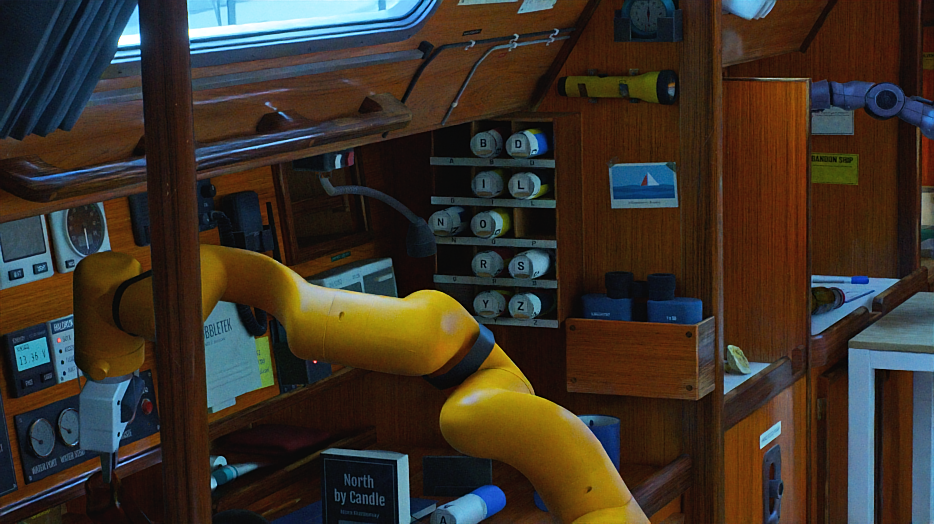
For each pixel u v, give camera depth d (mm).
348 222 3365
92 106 2144
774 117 3821
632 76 3237
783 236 3851
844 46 4635
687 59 3200
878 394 4317
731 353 3794
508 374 2343
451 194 3305
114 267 2322
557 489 2255
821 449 3958
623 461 3361
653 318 3230
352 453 2751
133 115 2231
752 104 3833
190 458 1805
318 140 2539
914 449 4440
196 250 1785
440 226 3254
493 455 2249
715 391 3273
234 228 2982
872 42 4610
